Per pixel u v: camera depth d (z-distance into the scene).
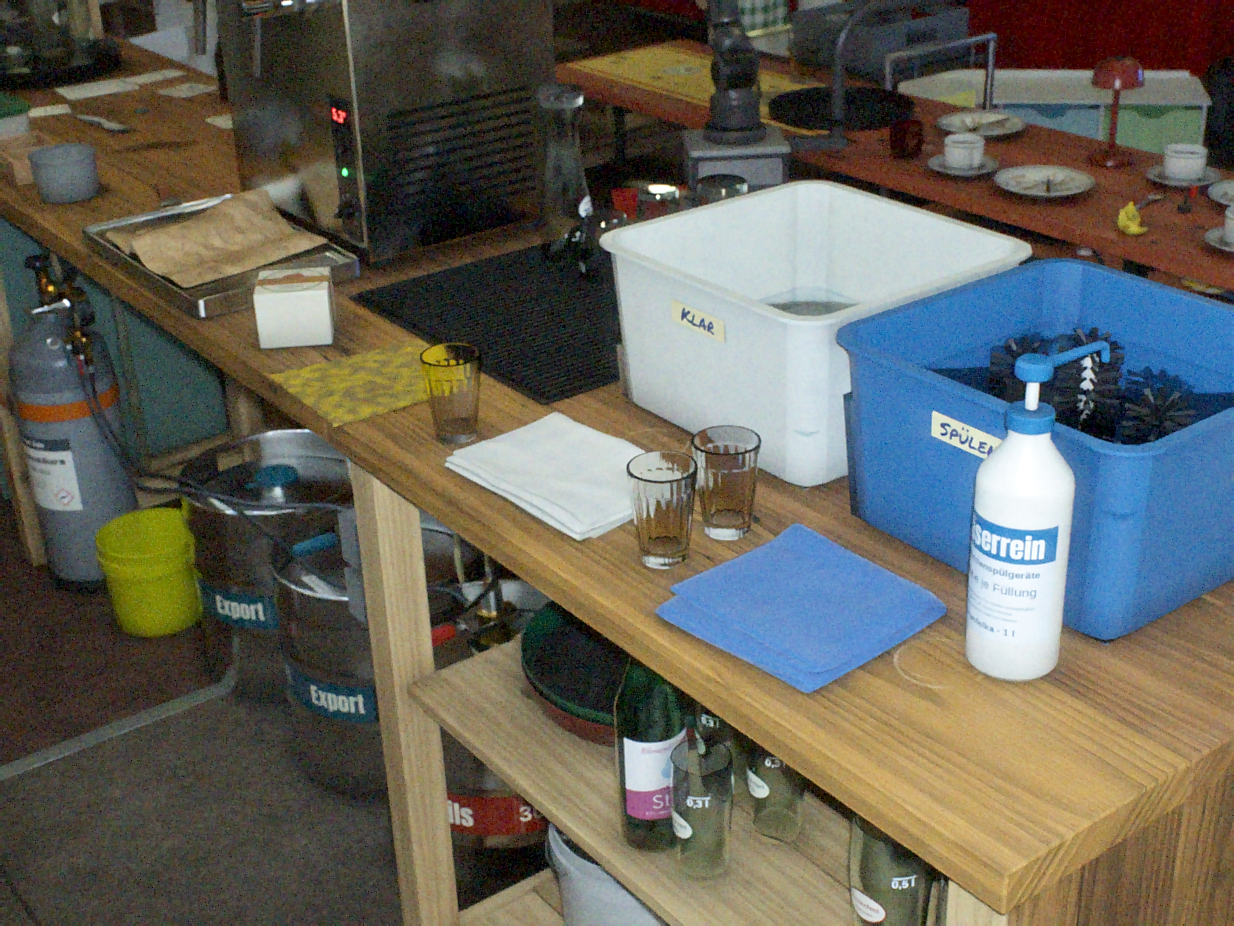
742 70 3.418
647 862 1.835
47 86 3.554
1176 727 1.367
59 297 3.192
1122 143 5.468
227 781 2.923
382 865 2.707
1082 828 1.259
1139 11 6.088
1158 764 1.324
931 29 4.409
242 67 2.569
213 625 3.119
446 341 2.162
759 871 1.815
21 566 3.644
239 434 3.848
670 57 4.403
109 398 3.401
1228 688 1.414
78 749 3.023
